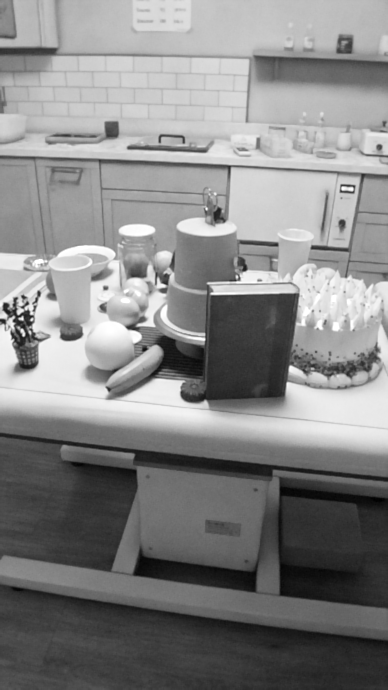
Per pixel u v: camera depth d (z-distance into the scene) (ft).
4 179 7.771
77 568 4.164
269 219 7.501
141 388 2.852
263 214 7.476
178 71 8.317
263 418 2.652
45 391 2.807
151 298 3.912
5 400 2.758
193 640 3.882
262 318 2.538
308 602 3.942
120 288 4.068
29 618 3.993
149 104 8.649
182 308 2.891
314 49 7.893
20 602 4.113
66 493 5.202
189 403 2.745
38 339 2.991
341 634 3.845
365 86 8.055
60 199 7.813
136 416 2.674
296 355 2.913
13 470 5.467
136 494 4.925
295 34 7.824
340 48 7.543
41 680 3.571
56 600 4.144
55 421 2.720
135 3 7.901
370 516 5.025
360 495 5.172
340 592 4.274
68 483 5.327
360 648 3.840
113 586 4.028
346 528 4.429
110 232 7.965
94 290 4.026
